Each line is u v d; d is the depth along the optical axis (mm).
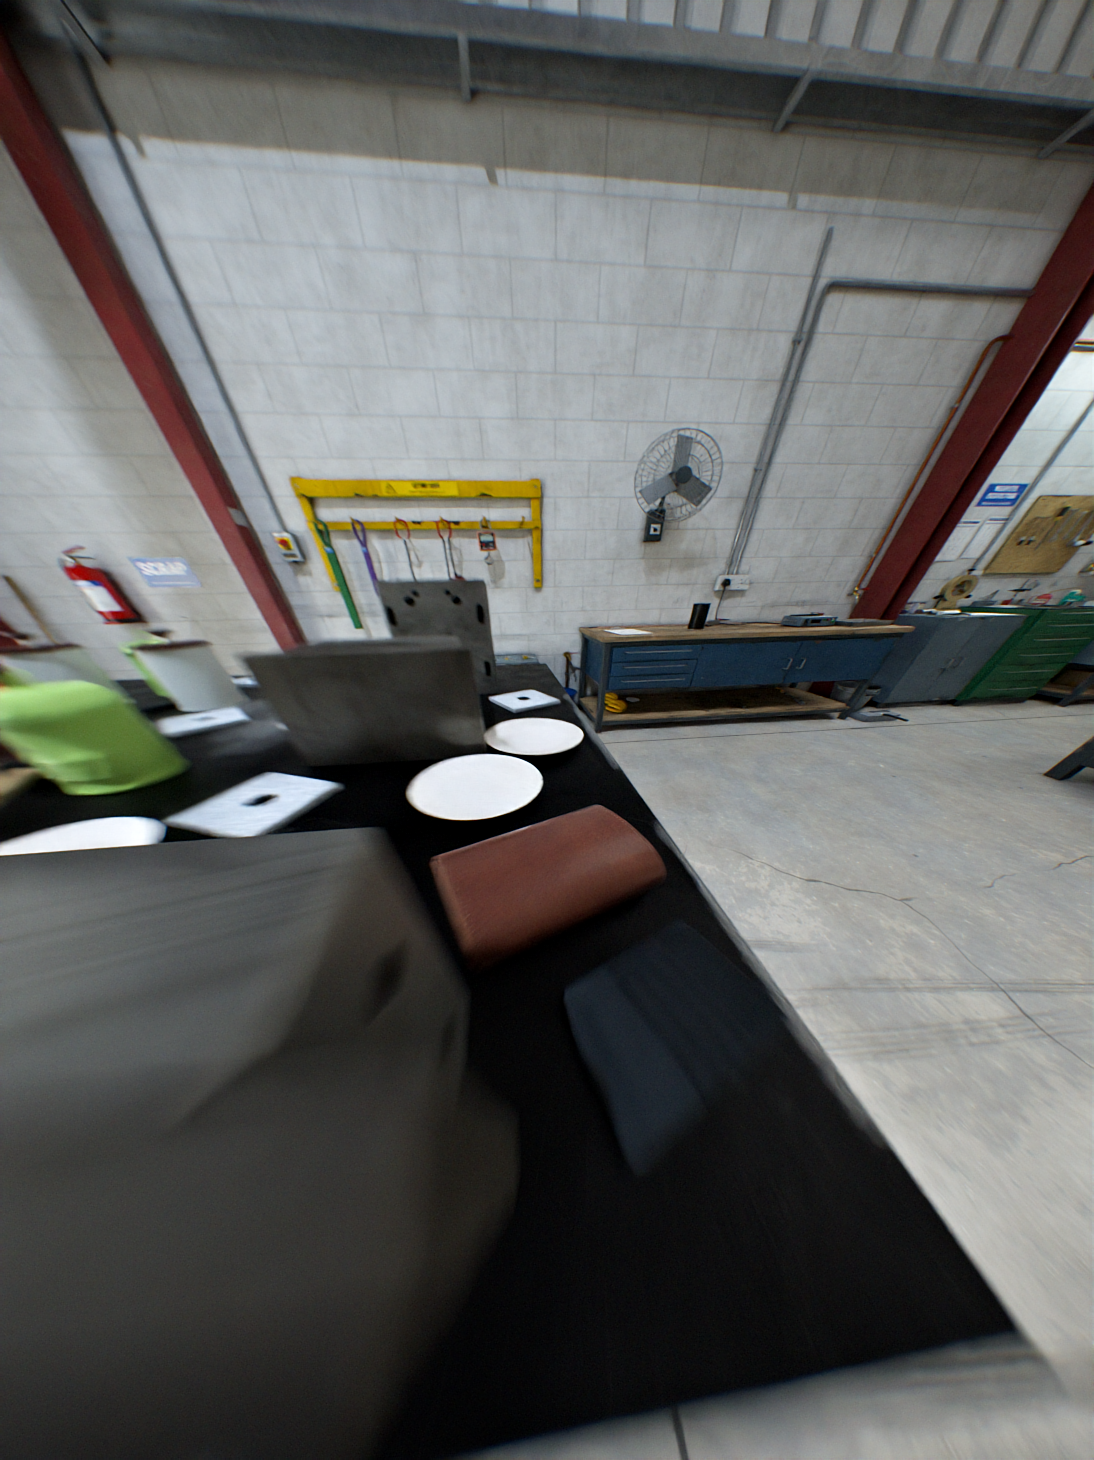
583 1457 89
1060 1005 799
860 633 2056
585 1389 97
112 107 1148
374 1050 79
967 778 1734
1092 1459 386
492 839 247
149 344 1401
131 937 61
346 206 1309
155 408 1488
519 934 189
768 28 1204
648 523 2057
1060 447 2052
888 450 1982
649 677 2109
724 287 1531
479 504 1948
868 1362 100
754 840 1340
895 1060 713
